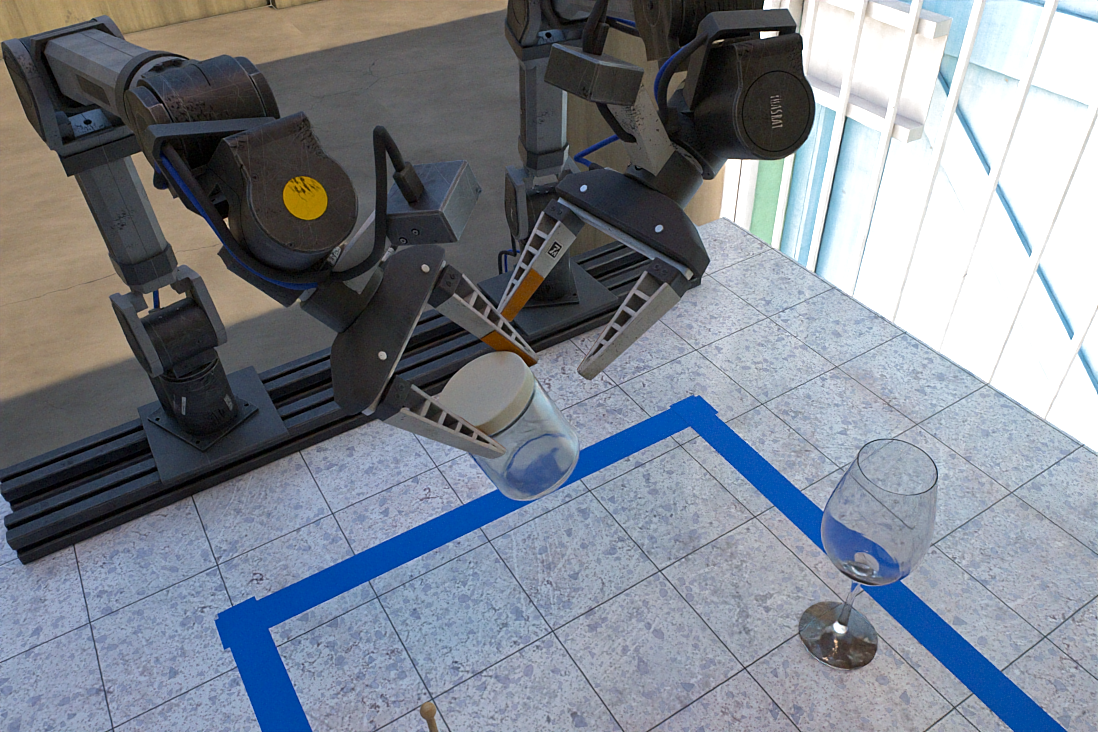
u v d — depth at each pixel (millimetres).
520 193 979
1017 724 690
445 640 772
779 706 711
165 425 934
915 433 952
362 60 4327
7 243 3035
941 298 1712
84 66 567
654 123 541
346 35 4638
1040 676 721
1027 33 1352
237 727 714
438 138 3570
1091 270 1412
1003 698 707
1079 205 1391
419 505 898
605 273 1194
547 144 947
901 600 785
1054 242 1454
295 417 952
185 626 793
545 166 964
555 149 956
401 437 978
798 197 1866
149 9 4800
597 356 561
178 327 842
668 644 760
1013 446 931
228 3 4995
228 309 2661
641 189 577
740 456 935
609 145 2243
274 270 469
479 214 3061
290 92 4032
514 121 3674
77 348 2535
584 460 939
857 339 1085
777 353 1070
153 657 769
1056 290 1482
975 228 1320
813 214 1878
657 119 541
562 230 617
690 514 875
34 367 2471
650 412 995
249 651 770
